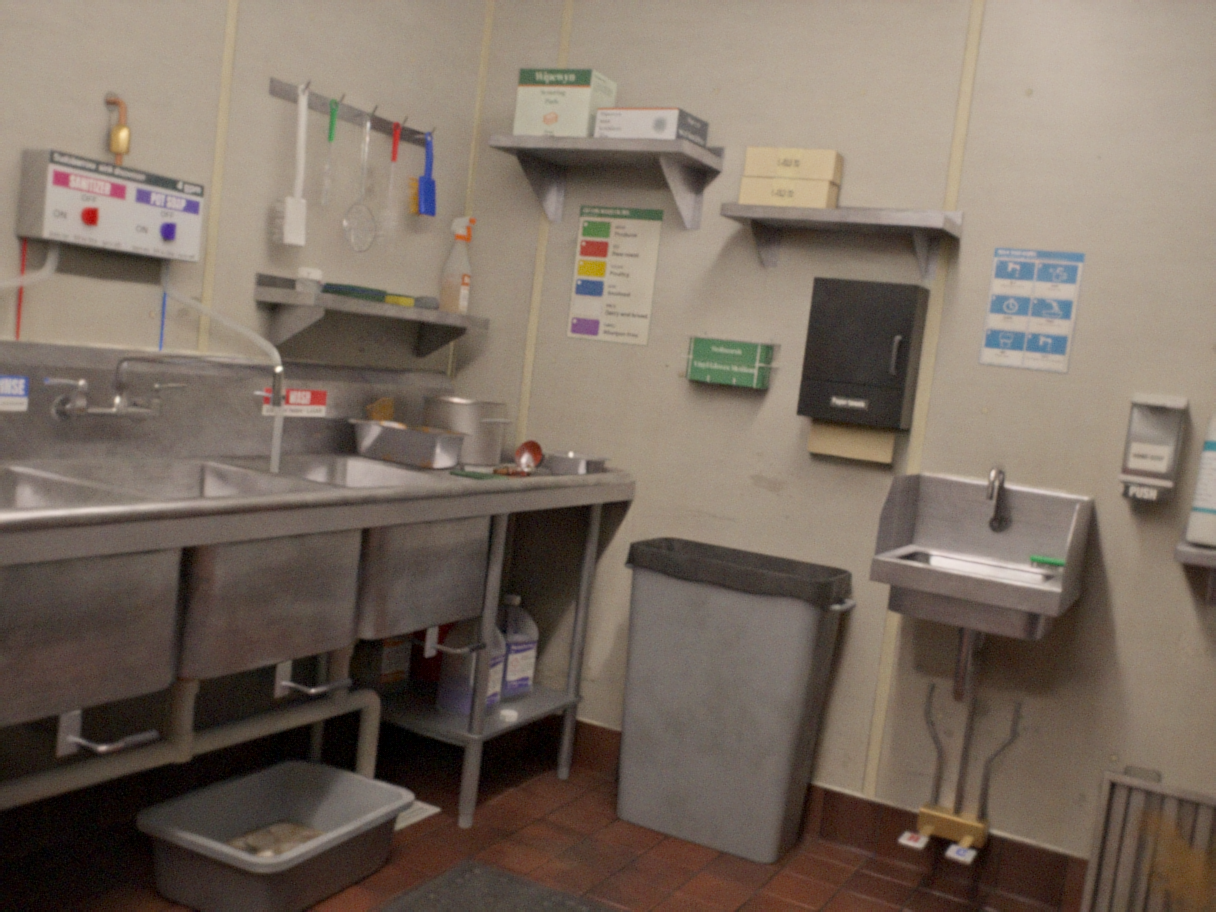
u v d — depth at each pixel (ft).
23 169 8.272
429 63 11.975
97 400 8.914
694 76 11.656
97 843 9.411
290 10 10.261
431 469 10.923
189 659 7.542
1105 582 10.058
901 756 10.864
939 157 10.612
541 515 12.528
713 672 10.643
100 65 8.729
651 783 10.973
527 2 12.489
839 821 11.115
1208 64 9.637
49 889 8.596
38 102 8.343
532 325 12.524
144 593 7.040
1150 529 9.894
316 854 8.609
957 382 10.577
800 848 10.976
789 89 11.224
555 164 12.269
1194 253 9.708
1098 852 9.887
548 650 12.520
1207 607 9.713
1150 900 9.726
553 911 9.084
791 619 10.289
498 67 12.664
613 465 12.135
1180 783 9.828
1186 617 9.785
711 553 11.546
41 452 8.563
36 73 8.299
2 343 8.297
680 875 10.092
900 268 10.786
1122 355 9.966
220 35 9.645
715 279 11.596
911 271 10.742
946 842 10.675
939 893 10.344
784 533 11.327
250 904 8.247
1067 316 10.148
